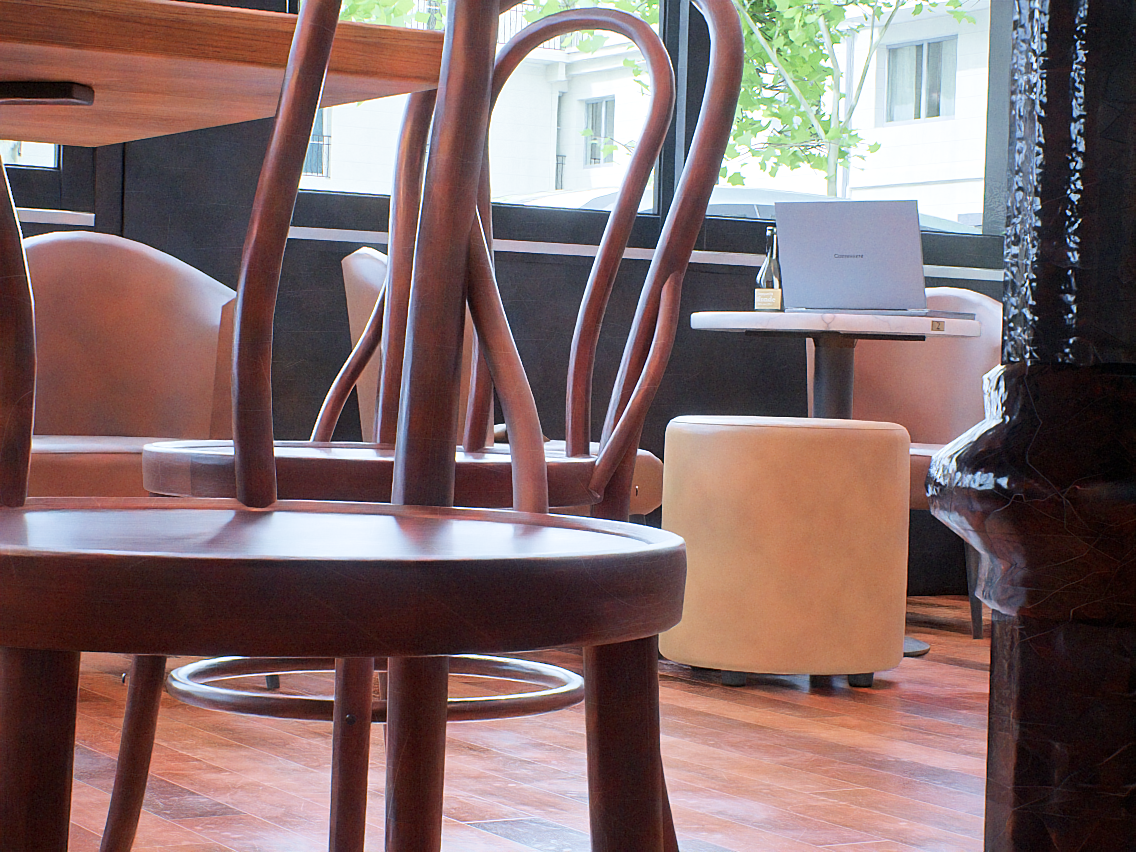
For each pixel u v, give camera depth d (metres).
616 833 1.084
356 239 5.429
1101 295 0.566
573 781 3.254
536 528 1.274
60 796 0.975
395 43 1.576
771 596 4.242
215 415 4.375
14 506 1.288
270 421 1.352
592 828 1.093
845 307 4.839
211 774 3.221
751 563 4.250
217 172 5.245
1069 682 0.568
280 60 1.536
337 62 1.556
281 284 5.330
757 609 4.247
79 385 4.410
